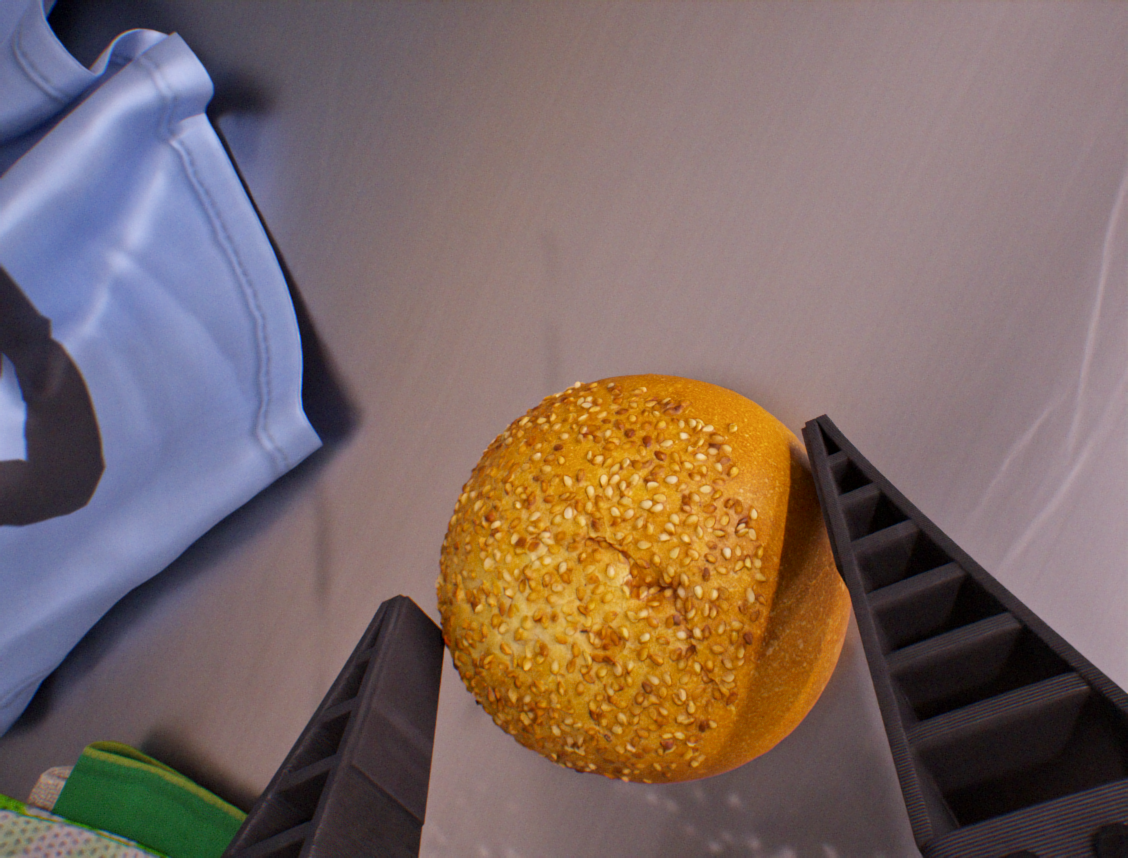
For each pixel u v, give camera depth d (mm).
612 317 203
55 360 231
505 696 168
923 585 128
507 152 212
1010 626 117
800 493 167
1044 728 111
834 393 190
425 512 210
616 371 202
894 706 115
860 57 194
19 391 233
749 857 186
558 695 162
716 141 200
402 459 212
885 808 181
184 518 207
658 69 205
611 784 194
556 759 174
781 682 164
